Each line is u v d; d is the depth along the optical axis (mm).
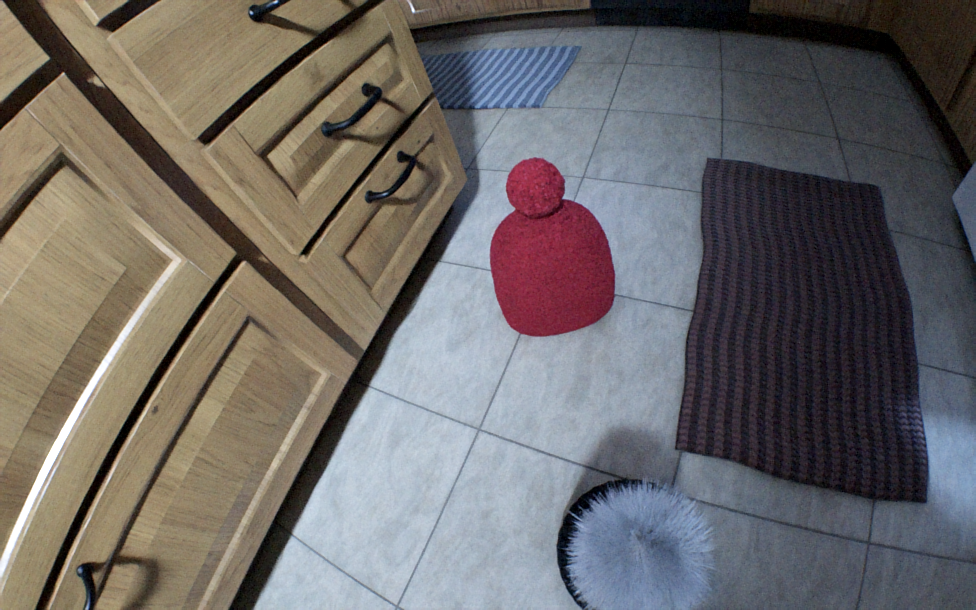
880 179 686
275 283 505
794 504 460
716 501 503
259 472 516
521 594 513
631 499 364
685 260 737
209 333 412
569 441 621
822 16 925
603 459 590
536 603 500
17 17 176
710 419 564
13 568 221
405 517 624
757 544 451
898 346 501
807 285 622
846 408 494
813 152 785
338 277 581
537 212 540
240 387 464
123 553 337
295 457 569
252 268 447
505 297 678
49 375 261
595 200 889
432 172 731
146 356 348
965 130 508
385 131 593
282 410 533
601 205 875
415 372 775
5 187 203
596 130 1033
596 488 526
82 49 234
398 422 726
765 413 539
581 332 721
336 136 516
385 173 618
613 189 893
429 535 597
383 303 690
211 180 392
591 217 608
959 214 523
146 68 279
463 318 813
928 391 451
